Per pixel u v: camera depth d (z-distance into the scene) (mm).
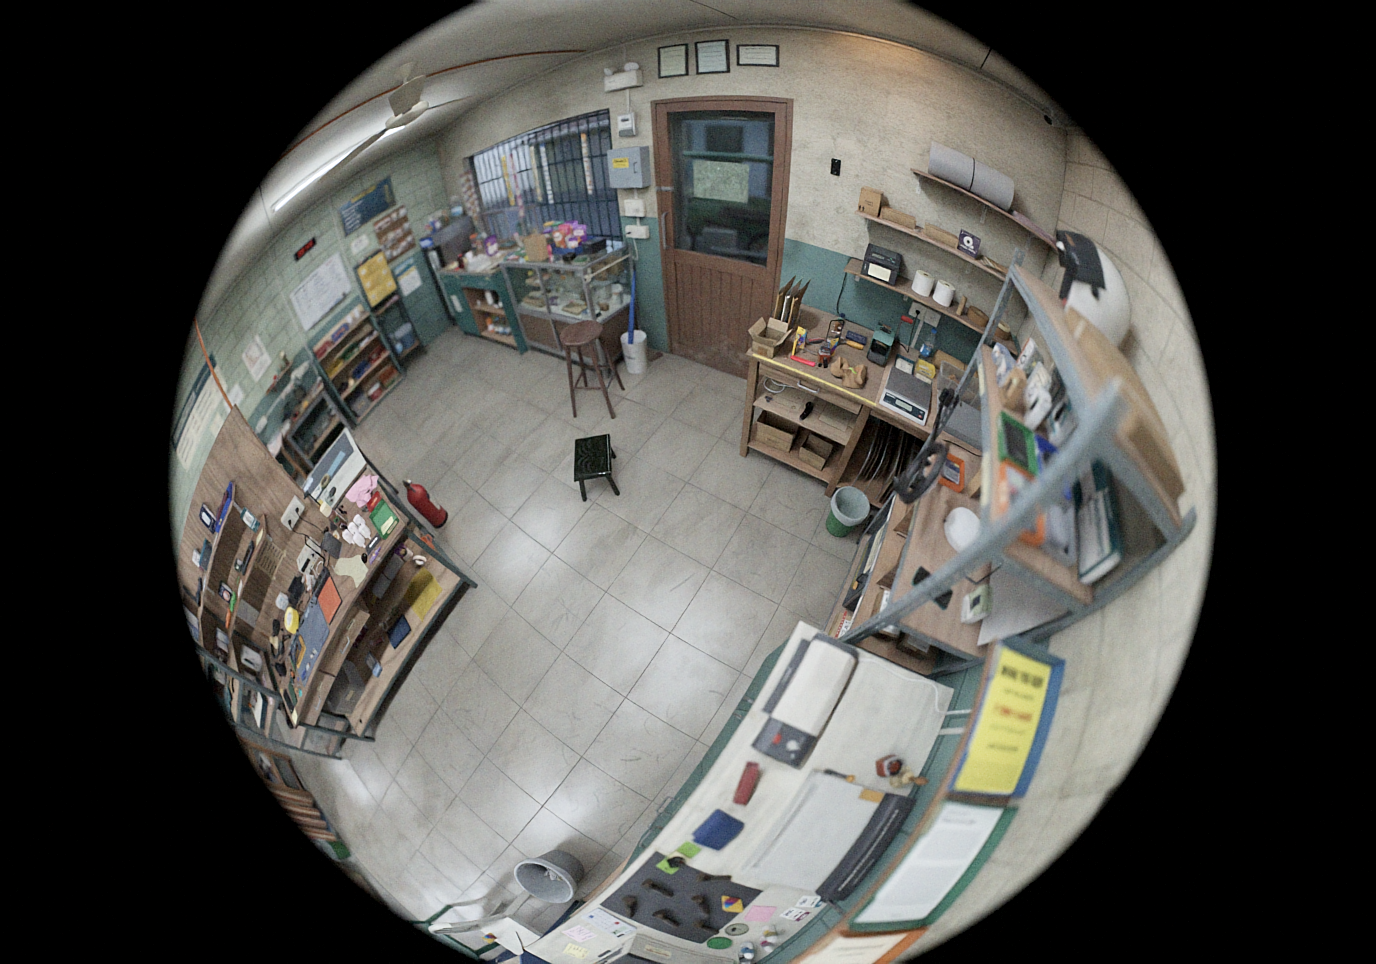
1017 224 838
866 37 417
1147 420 169
